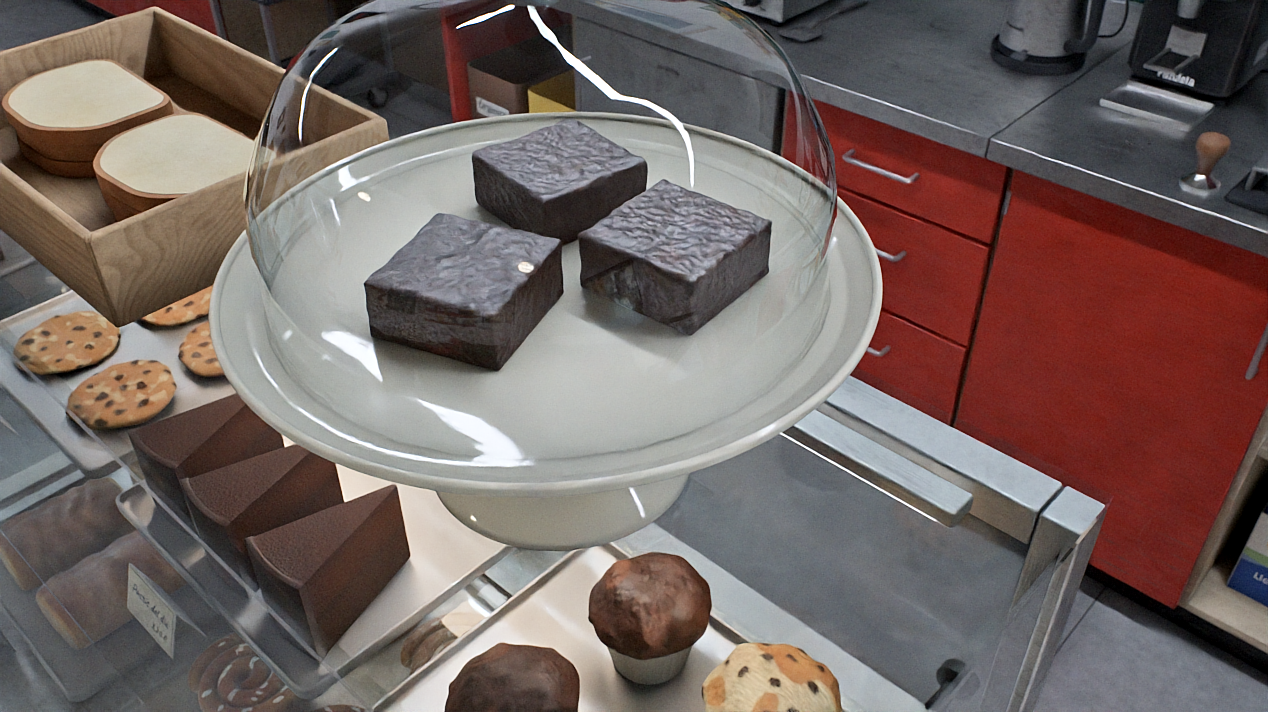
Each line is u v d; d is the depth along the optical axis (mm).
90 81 788
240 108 830
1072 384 1976
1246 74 1909
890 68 2075
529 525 486
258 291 462
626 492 495
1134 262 1787
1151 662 2079
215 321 432
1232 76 1881
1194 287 1735
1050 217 1855
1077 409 1993
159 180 670
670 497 505
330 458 372
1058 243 1867
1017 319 1995
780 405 400
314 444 375
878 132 2022
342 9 4191
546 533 485
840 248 483
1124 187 1719
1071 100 1956
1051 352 1976
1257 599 2038
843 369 404
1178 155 1788
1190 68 1912
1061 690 2032
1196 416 1835
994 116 1908
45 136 731
